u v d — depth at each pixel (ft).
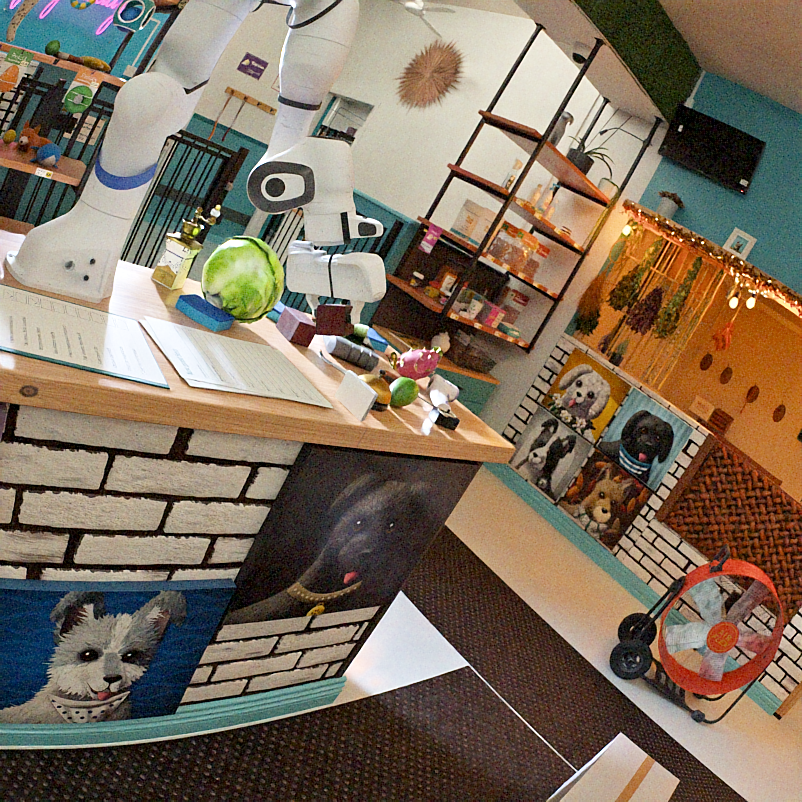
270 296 4.019
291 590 4.217
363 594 4.855
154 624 3.525
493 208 15.891
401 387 4.281
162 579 3.484
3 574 2.694
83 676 3.350
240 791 4.216
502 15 16.433
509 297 14.216
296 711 5.396
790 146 10.928
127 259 15.156
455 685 6.996
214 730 4.694
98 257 3.150
